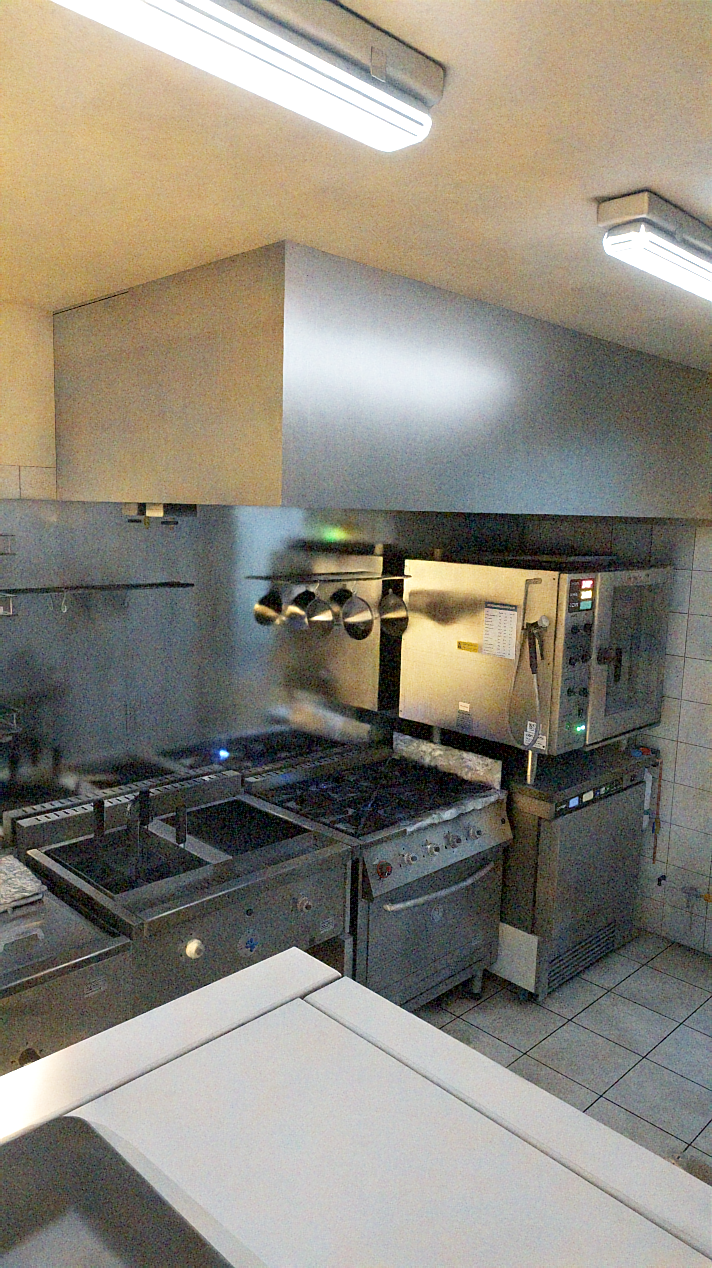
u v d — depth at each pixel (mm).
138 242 1802
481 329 2225
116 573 2721
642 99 1124
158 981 2247
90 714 2717
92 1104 442
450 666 3451
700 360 2957
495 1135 429
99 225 1699
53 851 2563
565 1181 400
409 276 2004
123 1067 471
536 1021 3242
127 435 2242
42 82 1124
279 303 1778
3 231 1754
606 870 3540
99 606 2693
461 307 2158
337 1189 392
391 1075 472
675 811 3834
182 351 2036
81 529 2619
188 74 1092
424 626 3531
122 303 2207
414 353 2058
